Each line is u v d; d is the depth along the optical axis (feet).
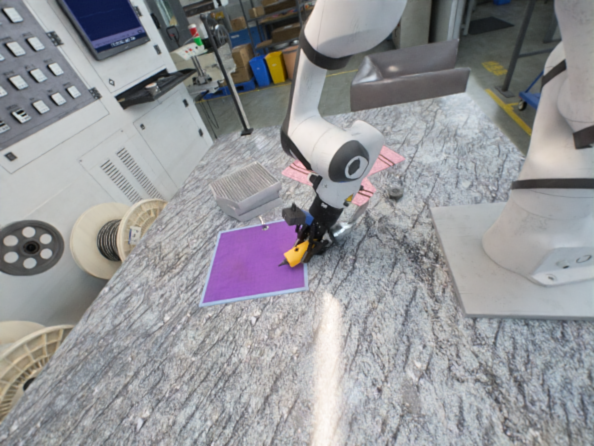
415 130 3.361
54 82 4.028
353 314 1.787
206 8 3.403
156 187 5.847
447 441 1.239
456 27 10.817
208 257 2.522
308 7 18.825
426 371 1.457
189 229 2.920
